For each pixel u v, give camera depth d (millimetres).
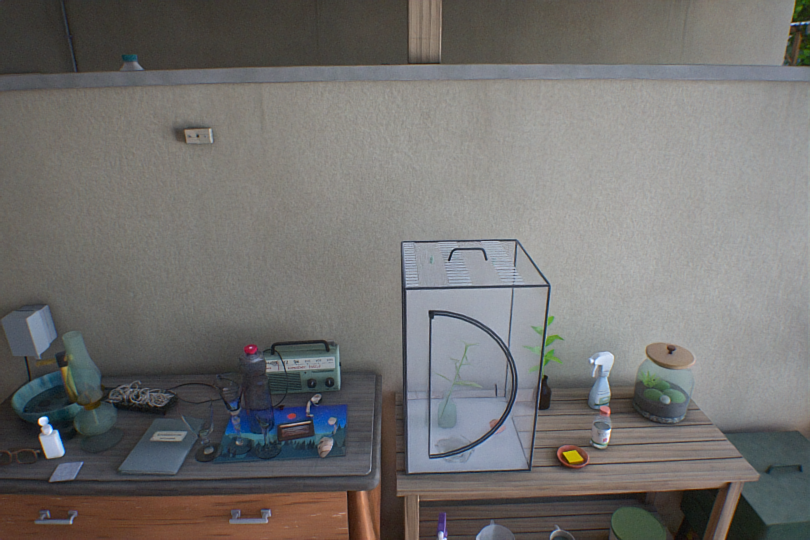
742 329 1726
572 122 1459
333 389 1611
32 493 1255
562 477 1382
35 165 1462
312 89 1409
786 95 1442
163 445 1364
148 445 1364
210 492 1260
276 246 1574
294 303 1646
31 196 1495
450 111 1440
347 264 1601
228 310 1649
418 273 1619
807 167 1522
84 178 1480
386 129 1454
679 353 1575
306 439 1400
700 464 1414
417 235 1572
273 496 1339
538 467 1420
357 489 1273
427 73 1390
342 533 1372
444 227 1565
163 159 1467
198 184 1497
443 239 1579
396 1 3395
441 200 1534
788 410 1861
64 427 1406
